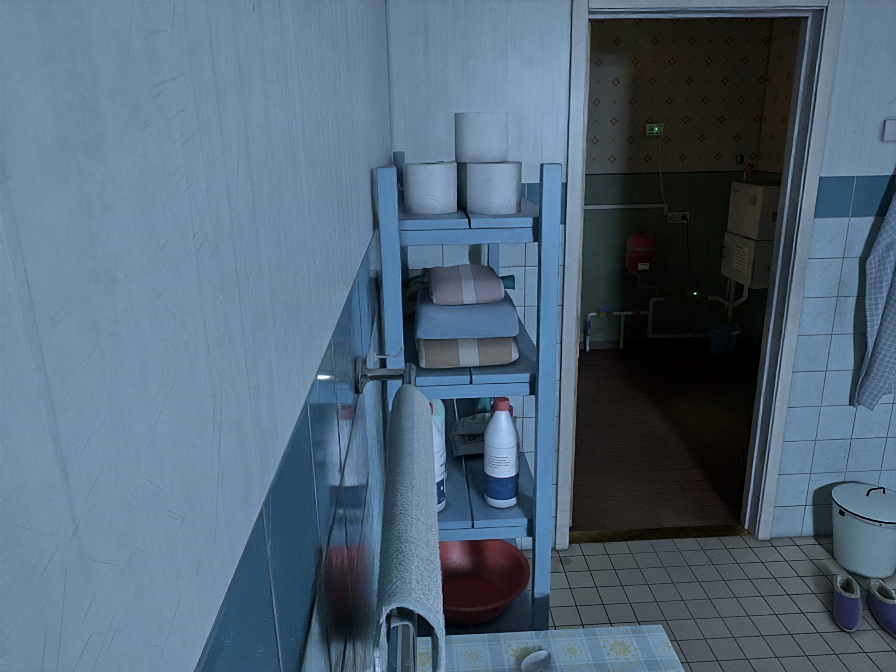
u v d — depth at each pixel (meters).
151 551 0.207
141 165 0.209
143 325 0.207
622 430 3.922
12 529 0.138
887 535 2.519
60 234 0.161
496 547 1.864
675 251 5.201
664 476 3.398
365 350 1.012
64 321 0.161
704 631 2.353
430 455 0.653
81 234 0.171
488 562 1.869
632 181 5.027
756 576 2.634
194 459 0.249
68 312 0.163
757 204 4.456
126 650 0.188
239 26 0.334
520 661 1.199
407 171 1.361
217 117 0.292
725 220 5.152
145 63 0.215
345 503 0.703
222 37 0.303
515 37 2.247
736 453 3.623
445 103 2.295
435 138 2.326
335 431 0.643
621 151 4.959
